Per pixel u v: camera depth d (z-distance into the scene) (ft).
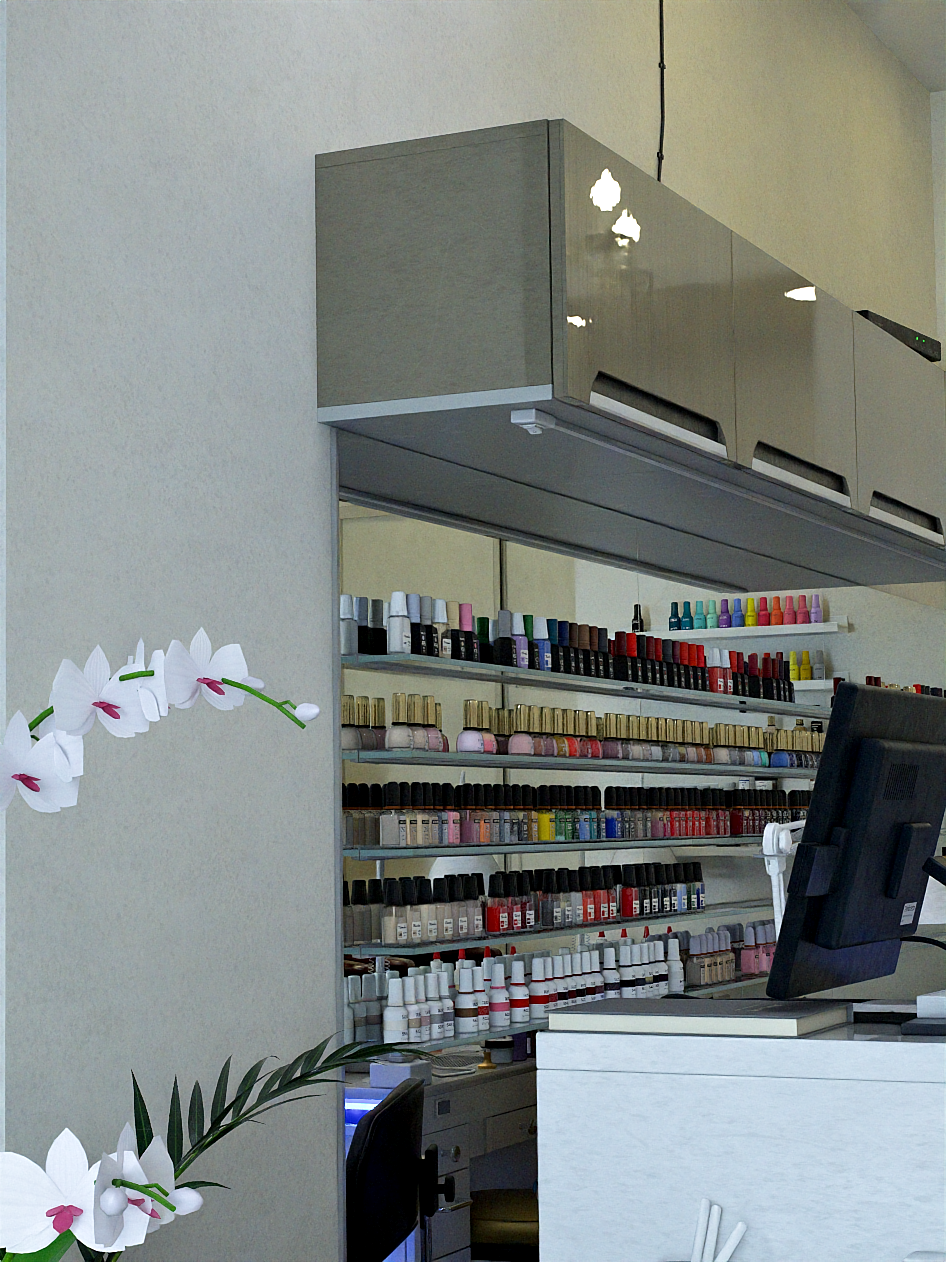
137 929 8.023
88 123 7.984
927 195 18.348
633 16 12.720
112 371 8.044
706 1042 6.965
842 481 12.259
